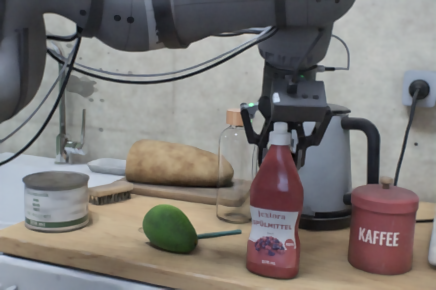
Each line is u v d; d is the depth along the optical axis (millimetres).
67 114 1576
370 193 893
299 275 878
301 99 744
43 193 1010
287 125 877
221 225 1097
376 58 1308
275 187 842
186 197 1242
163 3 683
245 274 875
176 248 940
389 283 860
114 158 1606
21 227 1047
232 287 849
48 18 1616
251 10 702
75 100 1624
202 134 1495
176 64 1493
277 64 808
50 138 1676
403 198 875
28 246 980
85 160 1642
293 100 743
